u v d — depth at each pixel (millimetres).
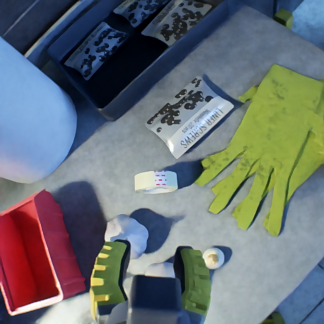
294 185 353
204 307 157
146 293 117
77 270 397
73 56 509
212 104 401
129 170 429
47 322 398
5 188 490
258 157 373
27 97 357
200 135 401
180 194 398
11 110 335
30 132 377
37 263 426
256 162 376
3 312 424
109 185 432
